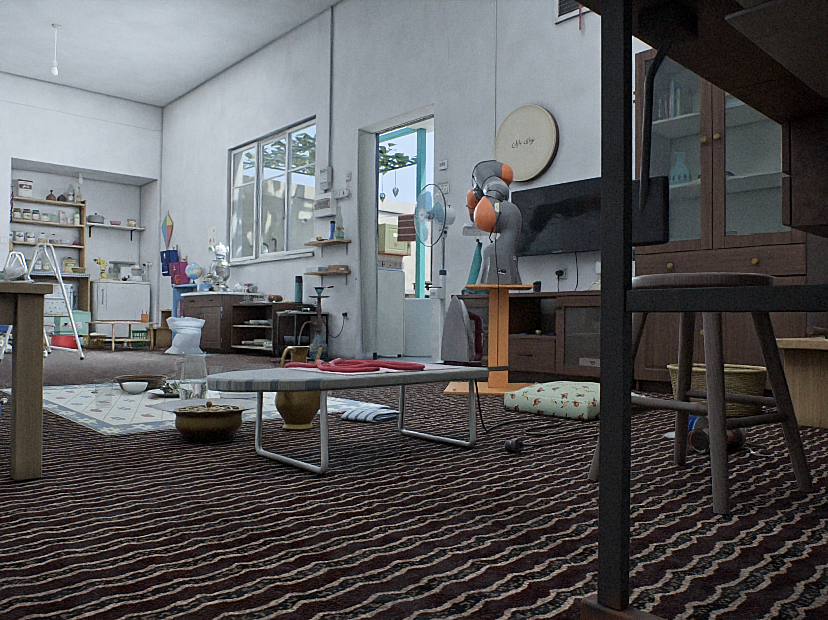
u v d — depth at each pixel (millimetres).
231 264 7353
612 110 738
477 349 2027
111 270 8989
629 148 734
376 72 5561
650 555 980
